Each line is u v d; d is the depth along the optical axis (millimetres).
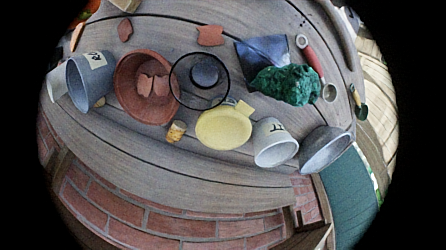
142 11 67
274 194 314
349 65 77
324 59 106
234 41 121
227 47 129
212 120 132
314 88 67
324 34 69
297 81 67
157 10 74
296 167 409
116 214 132
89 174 143
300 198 471
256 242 221
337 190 442
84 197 87
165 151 266
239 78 163
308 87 66
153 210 206
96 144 157
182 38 117
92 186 129
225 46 128
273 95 106
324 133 177
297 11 60
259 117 217
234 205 237
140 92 164
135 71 139
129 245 86
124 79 128
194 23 111
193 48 130
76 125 126
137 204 193
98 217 84
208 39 115
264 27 99
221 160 338
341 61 89
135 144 231
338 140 199
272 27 96
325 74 126
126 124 241
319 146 175
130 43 105
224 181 282
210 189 247
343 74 106
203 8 83
